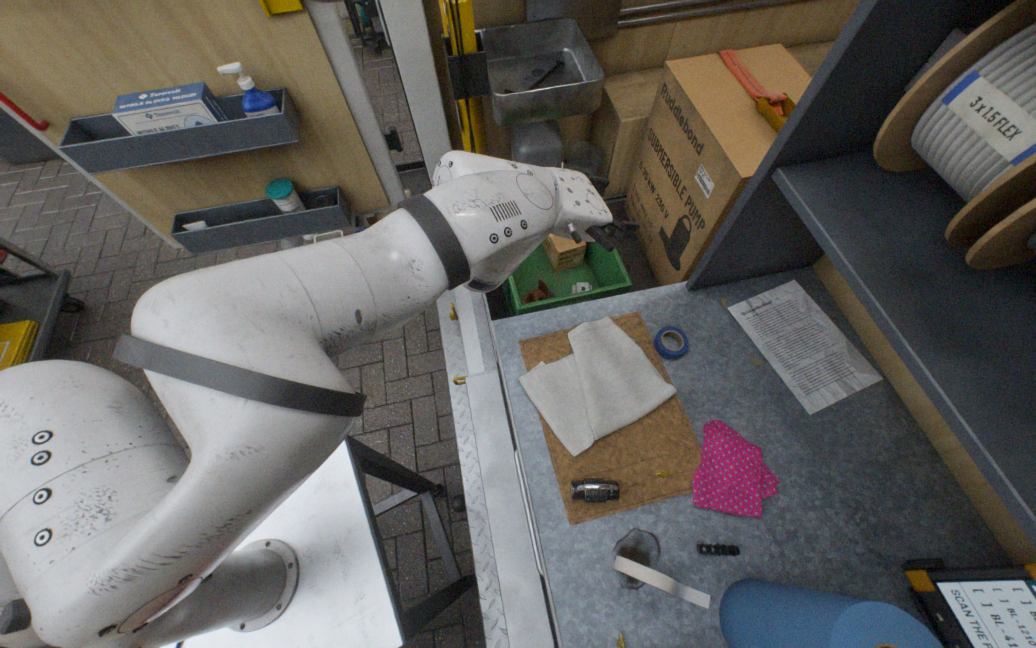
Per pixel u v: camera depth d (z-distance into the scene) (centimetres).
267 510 24.1
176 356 21.2
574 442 68.9
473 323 129.7
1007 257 42.8
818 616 40.7
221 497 20.6
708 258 74.3
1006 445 38.4
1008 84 36.7
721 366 76.3
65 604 19.5
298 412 21.6
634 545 62.9
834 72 44.5
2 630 19.4
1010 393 40.7
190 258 208.1
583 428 70.2
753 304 82.2
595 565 61.9
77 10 80.8
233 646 61.4
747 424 71.2
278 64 96.5
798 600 45.2
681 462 68.1
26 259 169.1
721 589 60.1
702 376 75.5
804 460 68.3
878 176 54.7
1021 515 36.4
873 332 75.3
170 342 21.7
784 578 60.6
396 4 91.1
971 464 63.6
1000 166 37.8
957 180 42.5
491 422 107.2
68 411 23.6
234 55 93.1
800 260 82.7
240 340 22.2
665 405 72.7
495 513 97.1
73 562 20.1
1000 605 51.5
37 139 231.3
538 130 122.5
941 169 44.2
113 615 20.5
